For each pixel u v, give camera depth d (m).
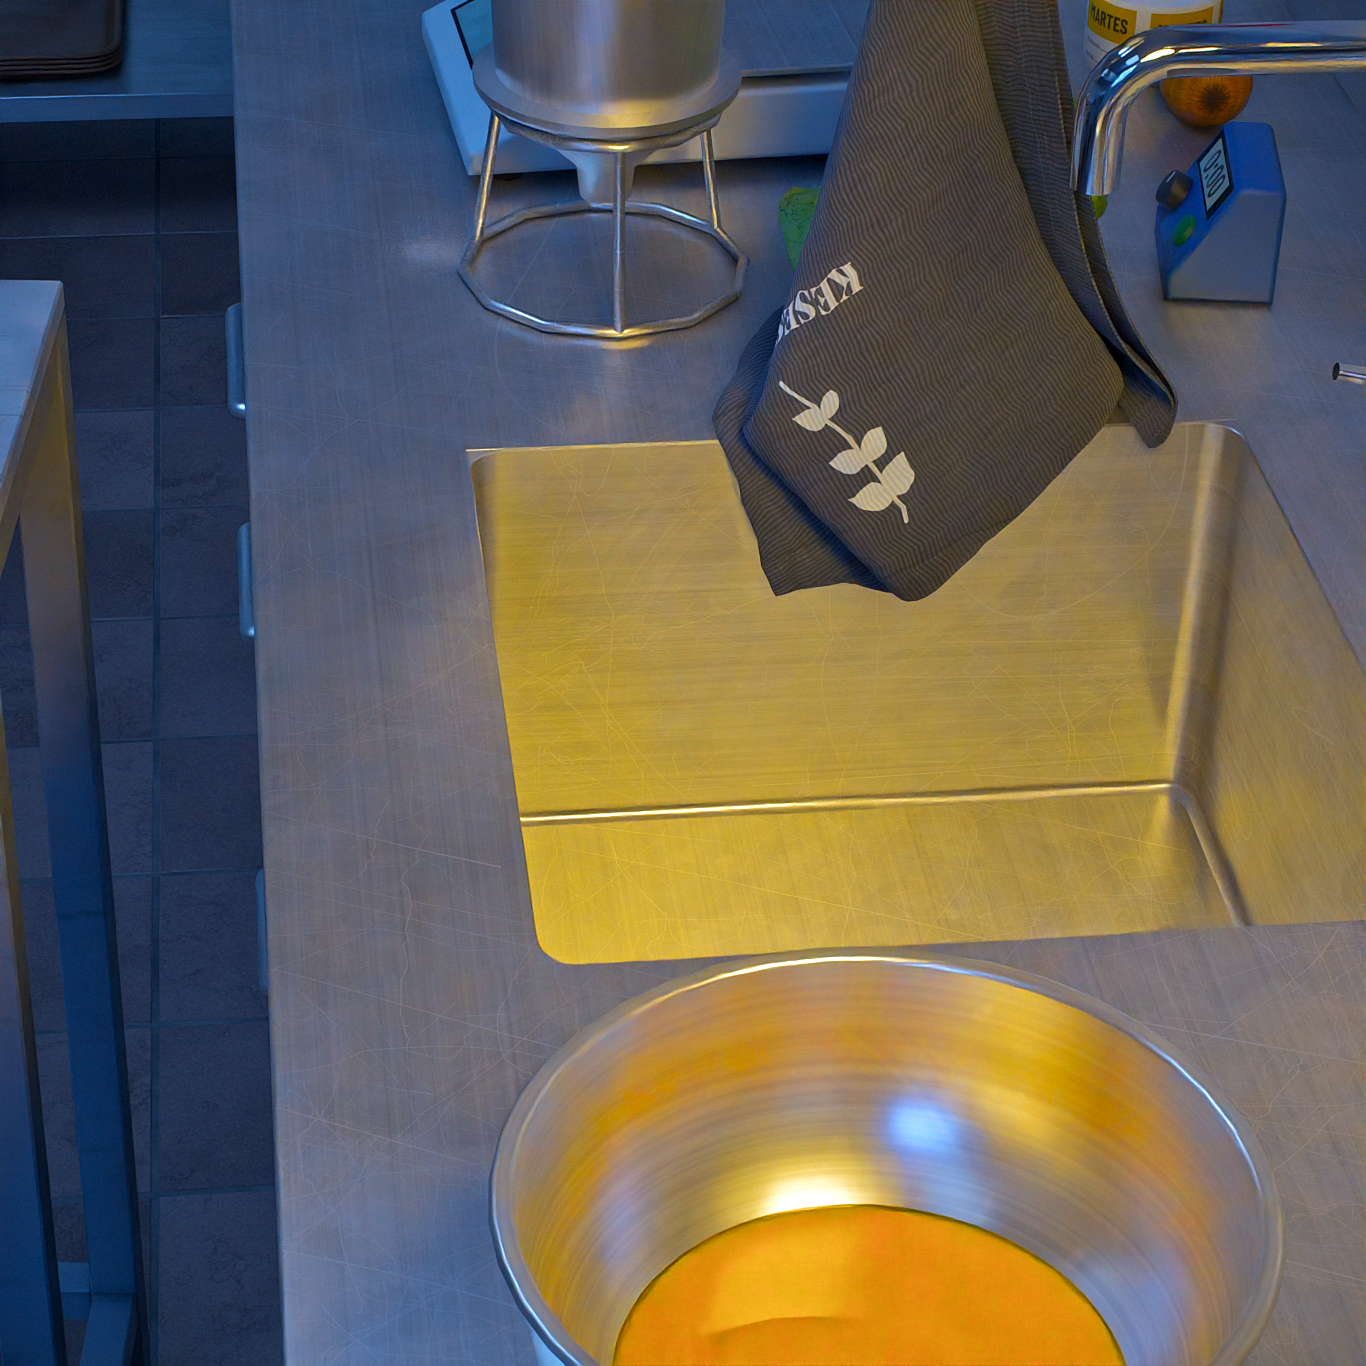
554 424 1.792
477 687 1.591
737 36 2.051
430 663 1.606
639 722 1.874
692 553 1.819
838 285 1.716
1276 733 1.766
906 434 1.745
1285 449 1.790
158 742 3.116
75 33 3.896
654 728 1.878
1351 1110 1.362
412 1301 1.261
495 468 1.775
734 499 1.803
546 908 1.837
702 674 1.862
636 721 1.874
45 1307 1.892
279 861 1.478
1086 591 1.862
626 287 1.920
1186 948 1.444
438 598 1.652
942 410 1.745
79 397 3.627
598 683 1.857
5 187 4.029
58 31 3.899
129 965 2.851
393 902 1.456
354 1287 1.267
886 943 1.819
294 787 1.523
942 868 1.874
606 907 1.839
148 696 3.174
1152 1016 1.406
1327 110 2.136
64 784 2.023
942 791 1.924
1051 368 1.764
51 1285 1.893
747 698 1.874
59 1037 2.773
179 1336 2.502
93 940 2.087
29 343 1.815
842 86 2.025
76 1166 2.648
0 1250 1.869
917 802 1.922
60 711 1.995
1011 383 1.757
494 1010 1.399
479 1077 1.365
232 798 3.046
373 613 1.640
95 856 2.052
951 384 1.742
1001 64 1.725
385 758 1.542
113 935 2.108
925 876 1.868
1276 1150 1.341
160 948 2.870
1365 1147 1.344
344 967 1.420
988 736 1.908
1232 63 1.456
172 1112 2.702
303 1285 1.267
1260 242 1.898
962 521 1.775
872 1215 1.267
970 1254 1.251
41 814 3.020
